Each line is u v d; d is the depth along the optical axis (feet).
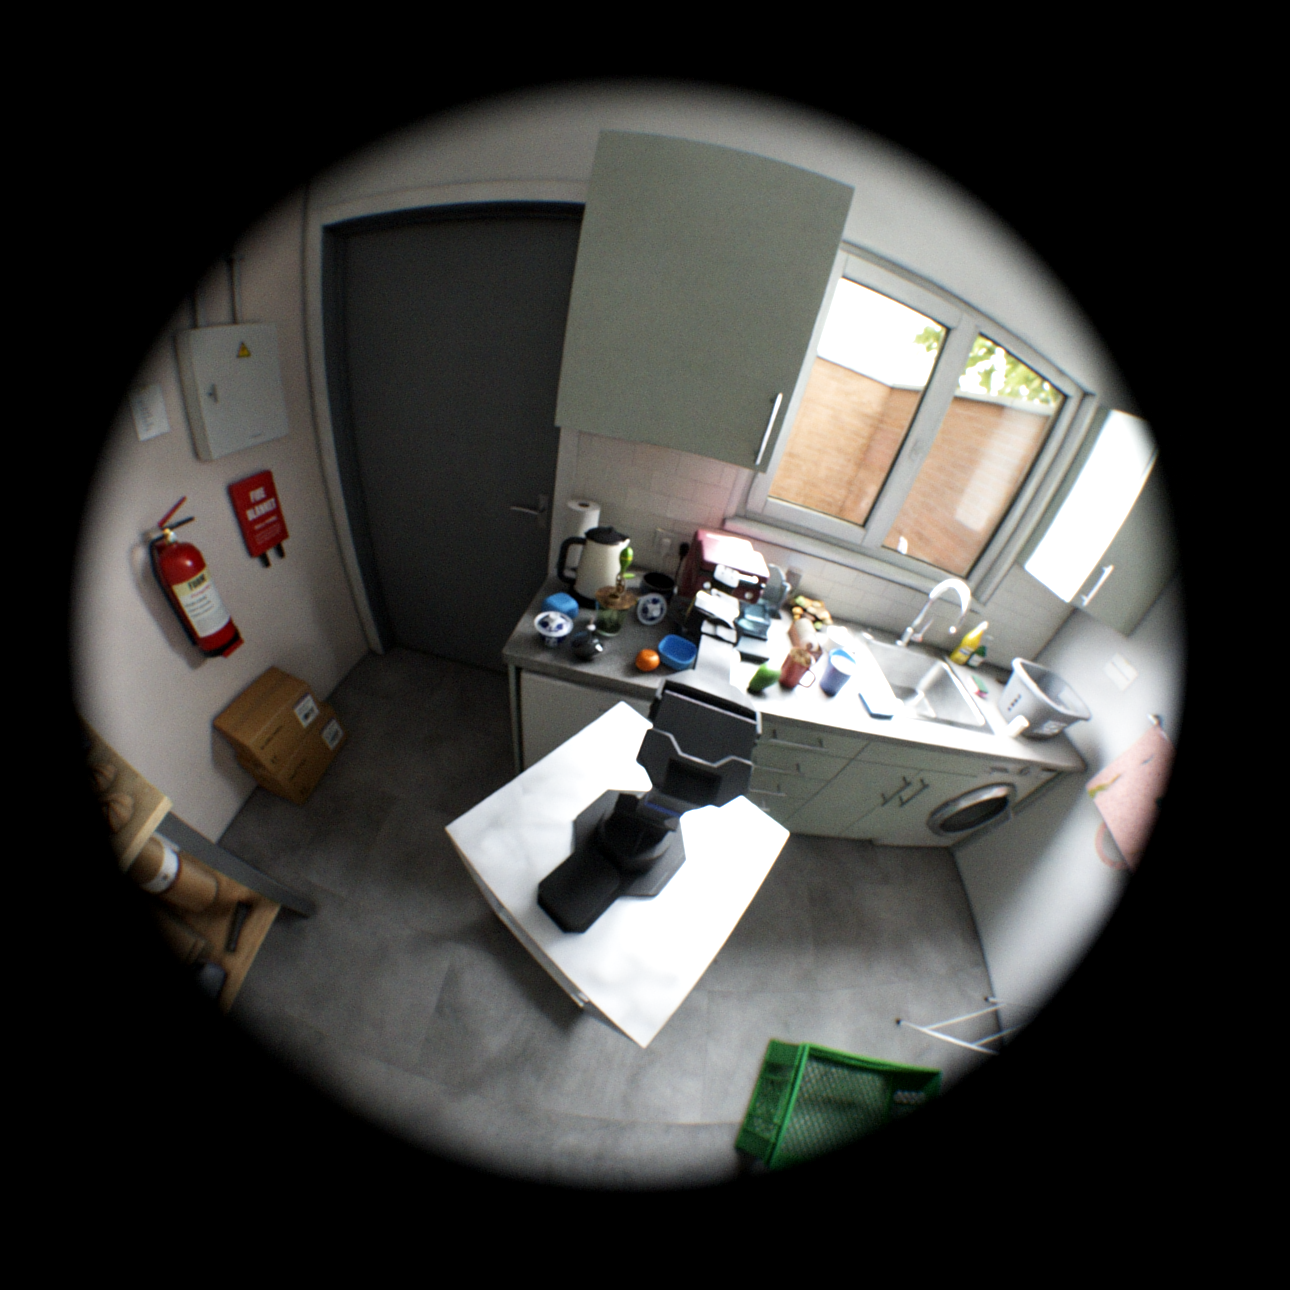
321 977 2.576
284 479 3.654
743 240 1.781
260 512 3.333
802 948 3.832
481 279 3.017
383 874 3.700
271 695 3.684
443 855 4.098
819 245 1.702
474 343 3.465
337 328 3.242
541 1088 2.336
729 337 2.216
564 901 1.585
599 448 3.795
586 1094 2.354
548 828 2.027
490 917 3.665
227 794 3.394
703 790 0.958
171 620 2.512
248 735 3.204
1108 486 2.280
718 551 3.190
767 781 3.970
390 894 3.547
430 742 5.316
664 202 1.683
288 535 3.867
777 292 1.965
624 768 2.449
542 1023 2.876
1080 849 2.833
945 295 2.337
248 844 3.325
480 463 4.373
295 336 2.969
